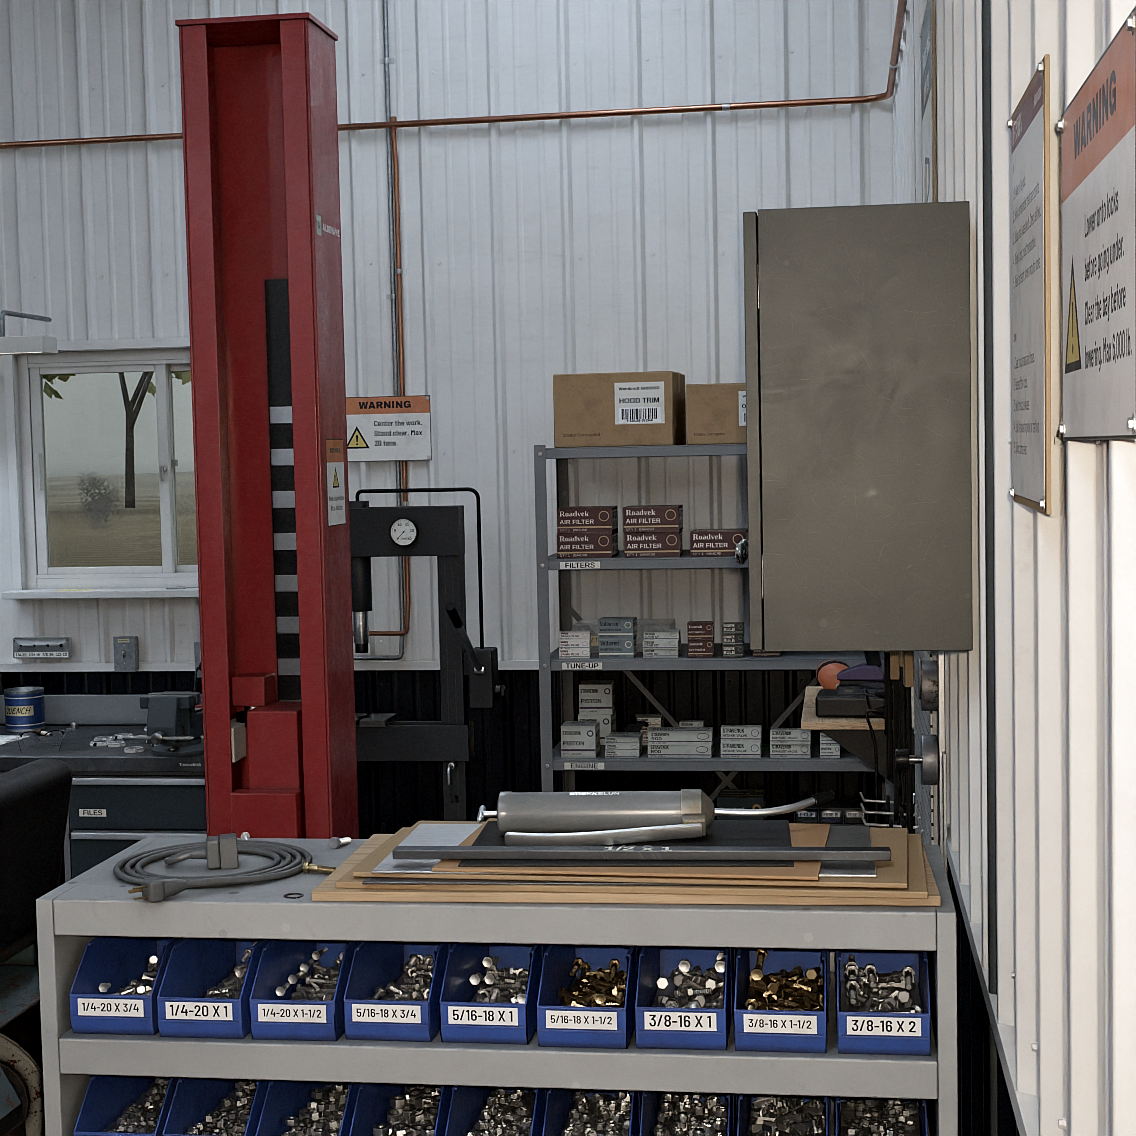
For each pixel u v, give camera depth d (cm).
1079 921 143.1
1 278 611.5
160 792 549.1
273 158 432.3
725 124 574.1
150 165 599.8
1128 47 108.5
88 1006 224.7
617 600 589.2
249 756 421.7
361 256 592.7
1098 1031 142.2
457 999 227.4
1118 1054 121.0
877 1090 209.9
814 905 212.1
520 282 586.5
